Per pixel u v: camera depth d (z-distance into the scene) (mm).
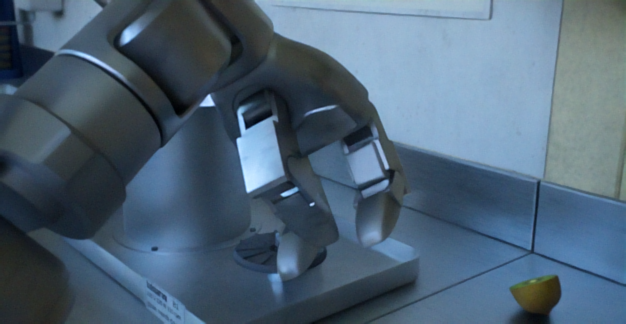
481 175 959
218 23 342
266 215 1025
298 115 392
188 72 307
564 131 868
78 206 267
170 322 715
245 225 951
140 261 861
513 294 747
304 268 395
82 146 265
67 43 297
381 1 1061
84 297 783
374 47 1099
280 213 375
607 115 823
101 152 273
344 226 940
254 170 365
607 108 821
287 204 370
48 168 257
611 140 824
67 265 867
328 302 729
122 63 286
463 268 863
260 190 361
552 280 729
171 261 861
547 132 883
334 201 1111
